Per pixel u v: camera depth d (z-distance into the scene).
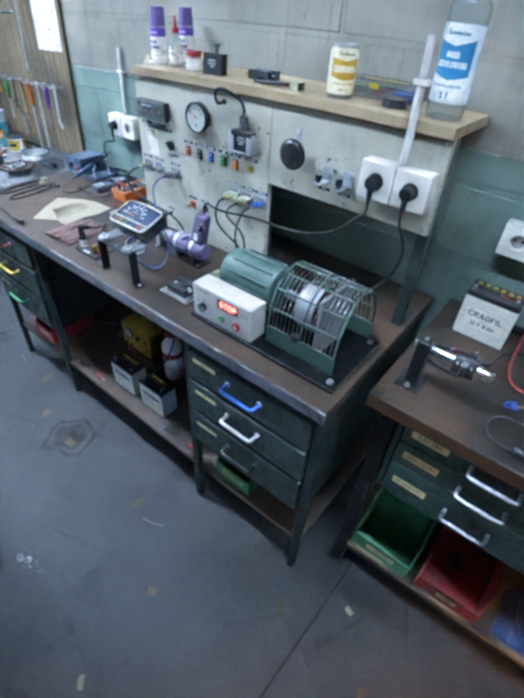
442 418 0.924
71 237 1.500
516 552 0.963
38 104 2.182
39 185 1.892
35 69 2.049
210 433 1.363
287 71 1.275
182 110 1.294
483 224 1.141
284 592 1.453
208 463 1.605
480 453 0.857
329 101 0.984
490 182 1.079
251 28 1.278
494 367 1.062
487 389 1.000
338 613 1.408
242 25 1.291
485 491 0.937
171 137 1.379
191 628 1.352
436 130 0.871
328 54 1.174
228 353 1.081
